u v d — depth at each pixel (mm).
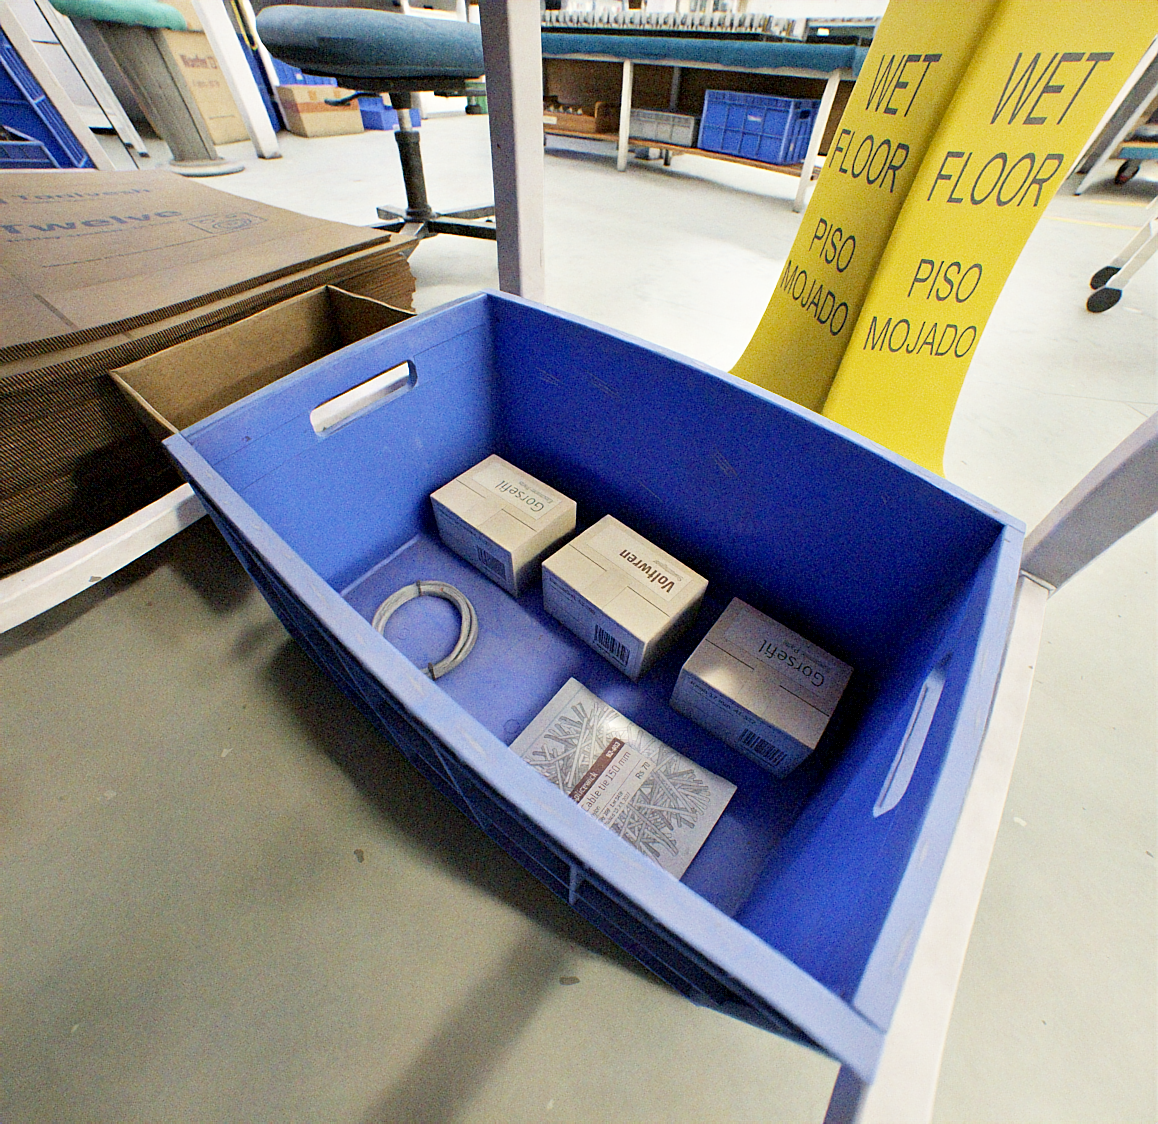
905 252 417
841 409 541
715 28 1607
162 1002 308
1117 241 1948
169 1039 297
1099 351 1131
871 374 513
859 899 183
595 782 396
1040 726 466
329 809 401
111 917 336
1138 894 372
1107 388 993
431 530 581
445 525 533
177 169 2018
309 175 2087
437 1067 295
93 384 520
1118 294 1273
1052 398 941
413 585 519
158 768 407
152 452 607
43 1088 285
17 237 691
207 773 409
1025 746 452
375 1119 278
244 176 2074
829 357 516
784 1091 293
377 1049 299
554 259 1225
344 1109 280
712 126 1855
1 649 474
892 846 187
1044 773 435
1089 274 1596
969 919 215
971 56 325
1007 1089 298
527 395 518
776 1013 160
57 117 1457
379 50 728
